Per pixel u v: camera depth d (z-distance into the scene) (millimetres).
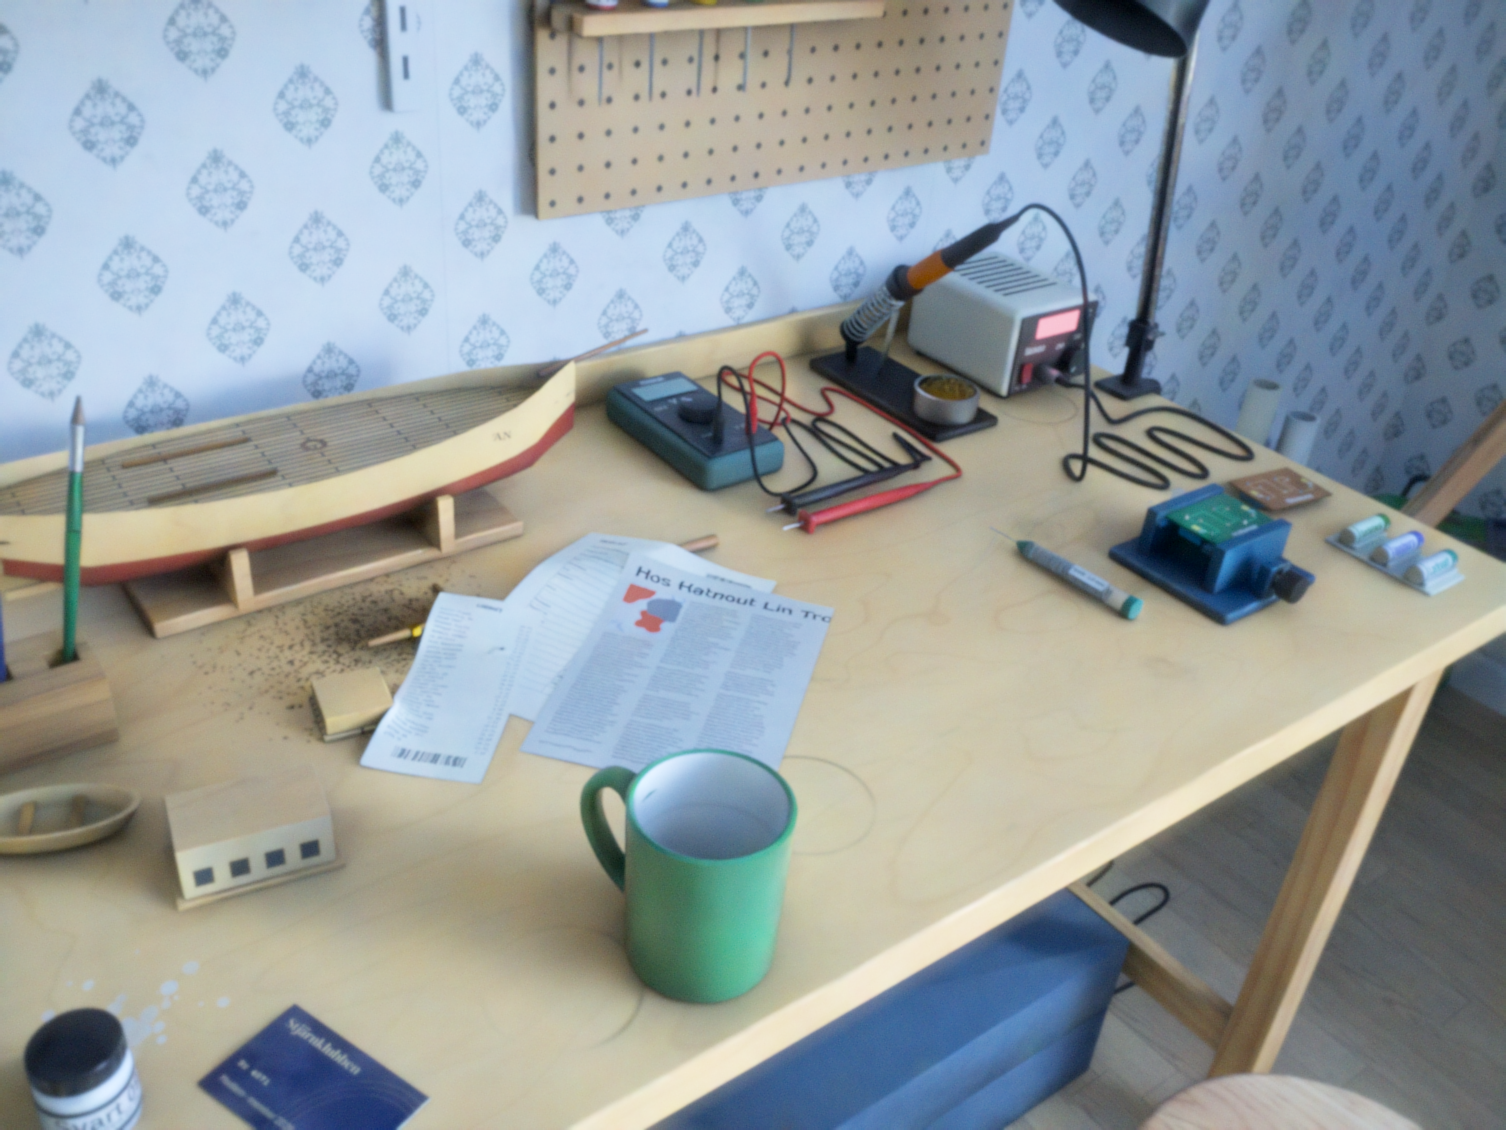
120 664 837
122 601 892
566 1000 649
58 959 646
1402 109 1796
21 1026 613
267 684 831
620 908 700
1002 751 831
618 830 748
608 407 1154
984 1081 1389
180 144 905
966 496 1102
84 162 875
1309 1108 1003
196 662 844
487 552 976
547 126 1037
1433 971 1732
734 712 842
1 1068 595
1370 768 1170
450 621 885
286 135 943
